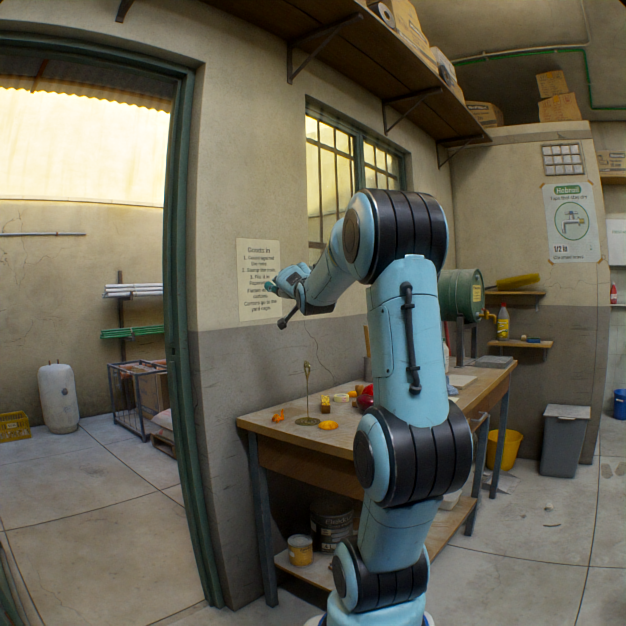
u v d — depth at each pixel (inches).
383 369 16.34
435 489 14.82
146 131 208.82
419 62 60.65
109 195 195.42
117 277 158.24
